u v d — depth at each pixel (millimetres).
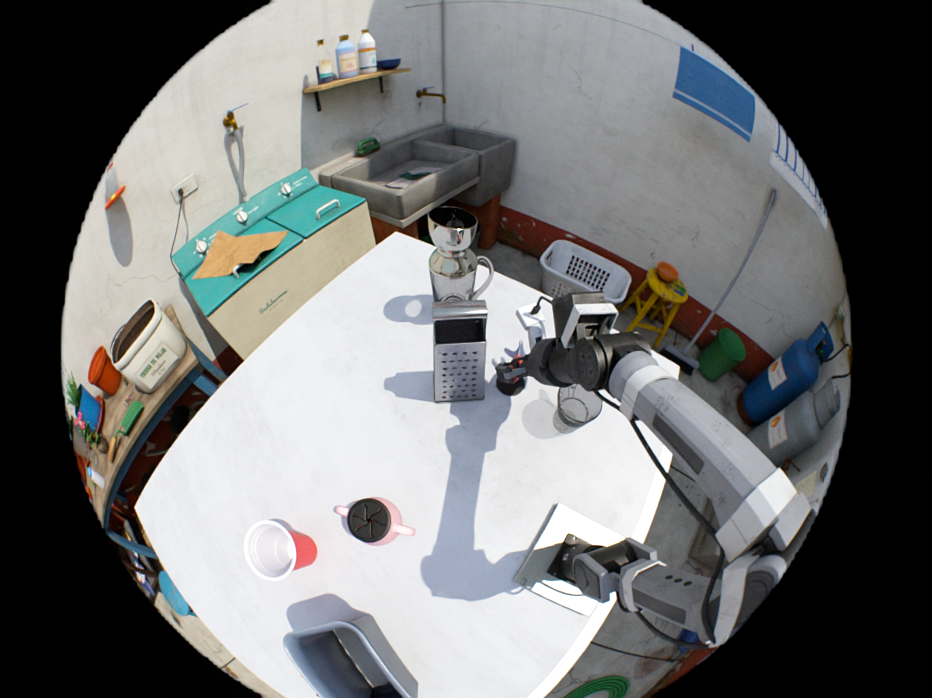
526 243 2159
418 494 486
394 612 367
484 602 381
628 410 240
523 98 1344
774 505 86
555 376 399
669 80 779
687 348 1524
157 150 524
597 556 296
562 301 358
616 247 1716
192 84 441
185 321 1040
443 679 292
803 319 976
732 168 885
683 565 978
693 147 973
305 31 656
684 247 1397
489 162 1472
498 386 600
